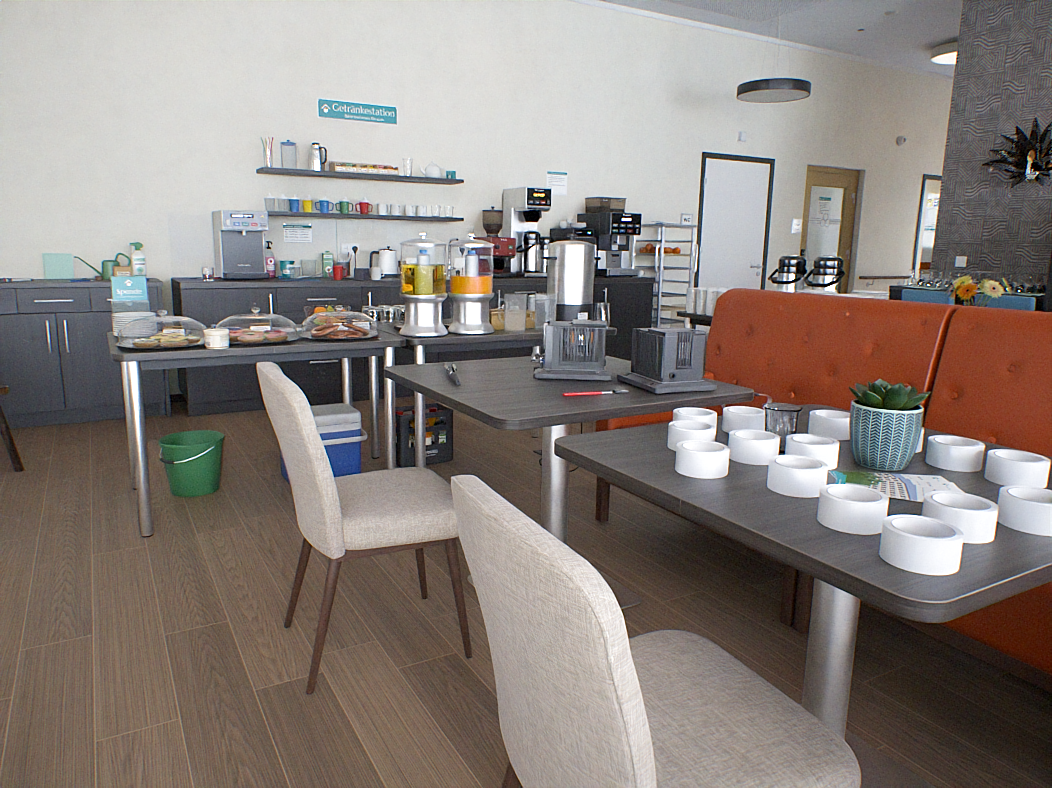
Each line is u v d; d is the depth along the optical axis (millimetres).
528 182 6566
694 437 1566
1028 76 5505
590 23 6593
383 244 6017
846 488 1219
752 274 8113
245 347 3005
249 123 5369
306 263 5742
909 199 9217
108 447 4248
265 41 5327
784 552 1102
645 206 7241
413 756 1739
